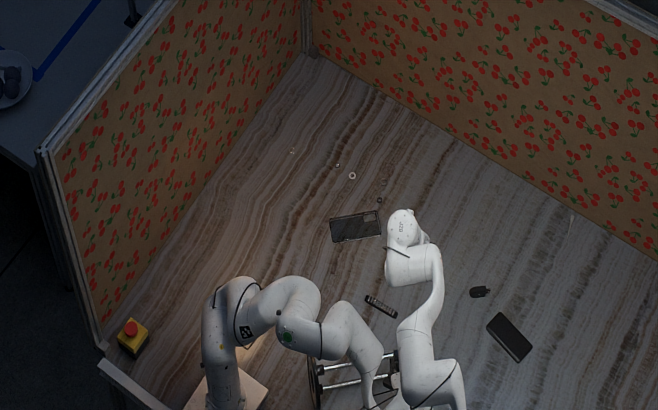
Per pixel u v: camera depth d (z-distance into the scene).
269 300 3.000
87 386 4.408
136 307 3.544
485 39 3.473
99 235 3.269
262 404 3.380
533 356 3.450
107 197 3.228
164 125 3.363
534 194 3.737
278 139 3.855
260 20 3.662
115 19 4.354
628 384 3.402
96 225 3.233
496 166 3.793
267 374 3.428
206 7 3.319
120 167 3.229
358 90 3.955
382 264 3.612
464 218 3.694
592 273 3.590
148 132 3.295
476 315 3.520
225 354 3.104
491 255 3.625
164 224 3.606
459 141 3.844
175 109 3.386
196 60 3.386
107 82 2.946
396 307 3.536
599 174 3.526
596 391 3.392
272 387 3.407
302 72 3.996
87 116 2.979
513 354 3.437
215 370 3.141
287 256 3.629
